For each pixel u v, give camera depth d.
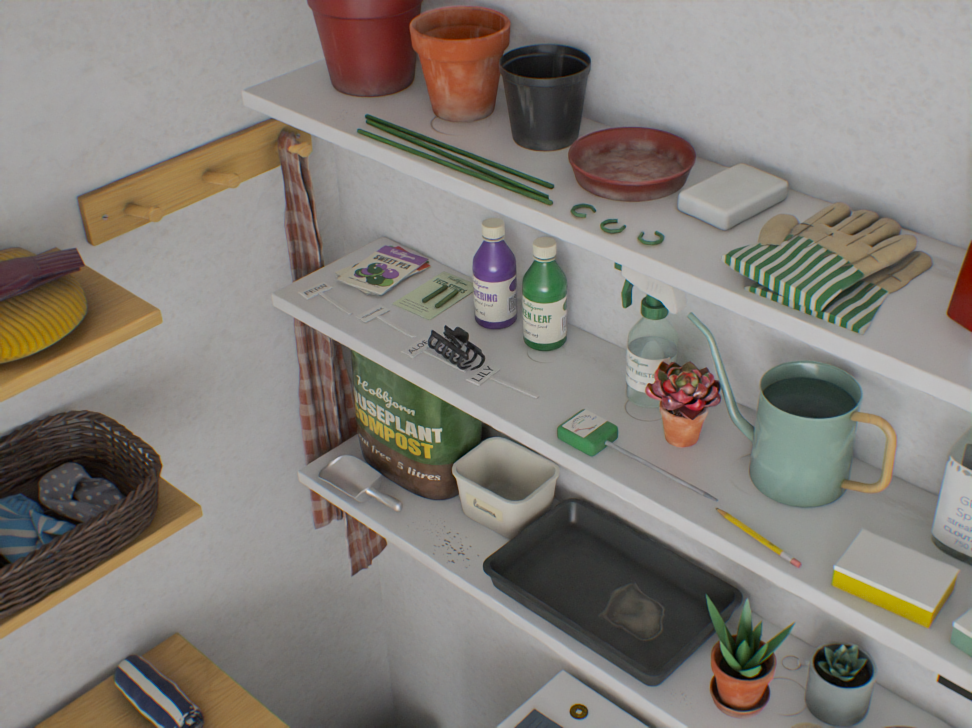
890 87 1.275
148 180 1.722
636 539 1.839
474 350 1.676
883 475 1.395
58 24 1.561
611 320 1.708
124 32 1.632
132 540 1.654
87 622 1.972
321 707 2.512
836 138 1.344
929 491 1.464
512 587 1.760
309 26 1.847
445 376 1.671
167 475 1.977
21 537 1.645
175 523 1.696
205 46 1.729
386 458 1.983
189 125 1.759
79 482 1.737
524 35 1.589
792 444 1.402
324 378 2.044
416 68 1.719
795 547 1.394
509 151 1.505
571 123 1.489
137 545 1.661
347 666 2.524
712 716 1.622
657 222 1.356
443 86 1.543
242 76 1.793
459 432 1.907
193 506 1.717
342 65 1.621
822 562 1.374
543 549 1.872
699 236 1.330
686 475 1.497
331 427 2.103
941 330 1.177
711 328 1.588
